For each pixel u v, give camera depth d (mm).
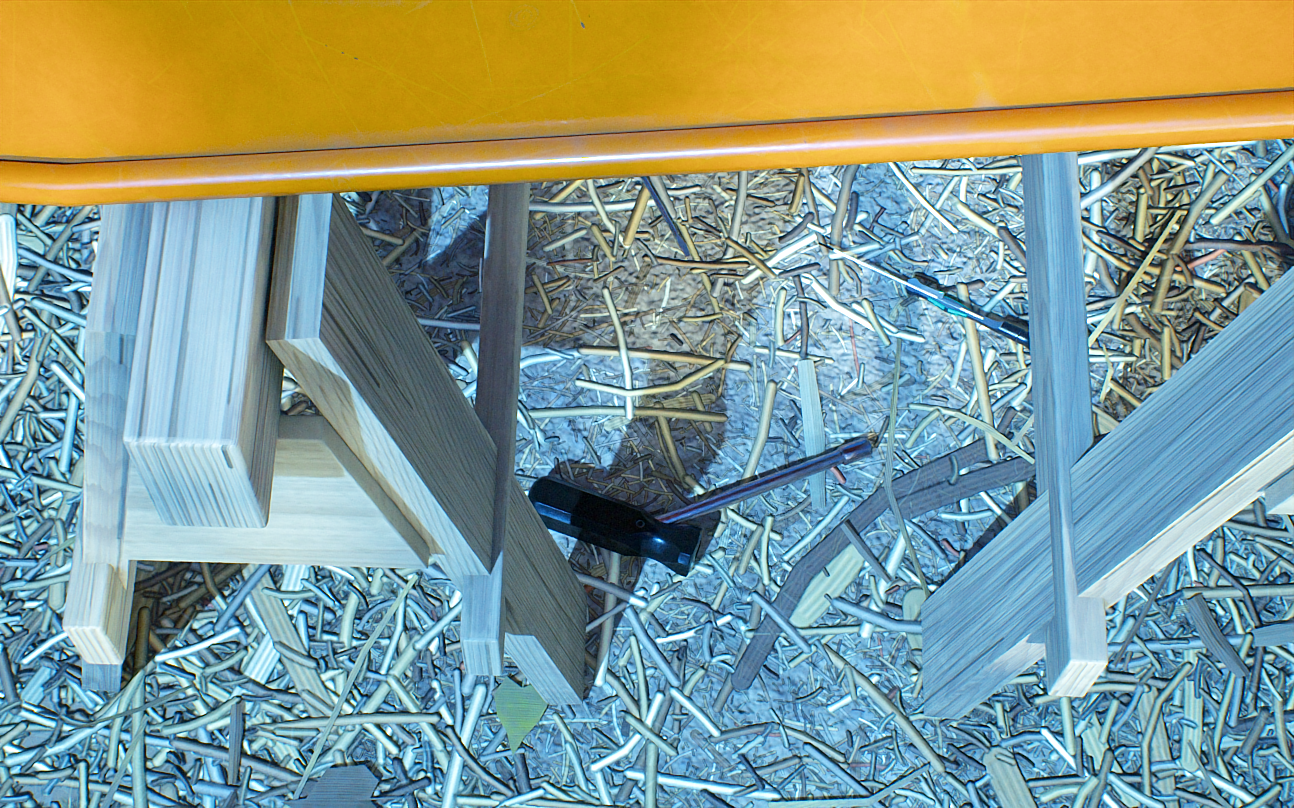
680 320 1446
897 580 1376
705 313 1448
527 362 1431
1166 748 1337
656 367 1431
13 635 1349
